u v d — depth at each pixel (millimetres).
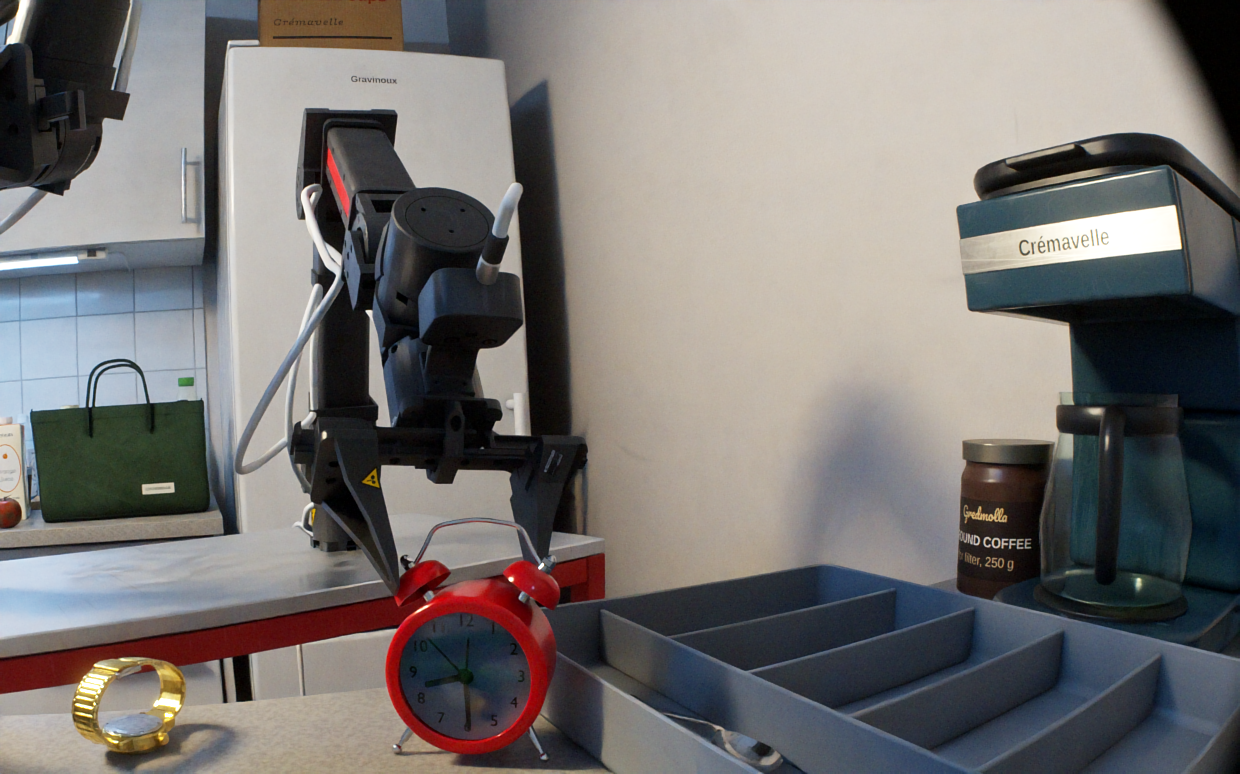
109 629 586
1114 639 307
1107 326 423
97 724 391
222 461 2081
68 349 1965
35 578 765
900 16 671
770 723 353
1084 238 322
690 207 1163
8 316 1923
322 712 480
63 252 1684
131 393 2009
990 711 330
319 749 424
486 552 819
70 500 1480
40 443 1461
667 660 449
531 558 437
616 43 1294
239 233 1410
